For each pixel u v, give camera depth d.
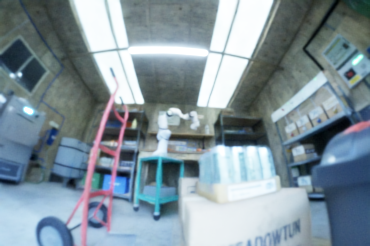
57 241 0.188
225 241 0.149
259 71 2.082
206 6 1.201
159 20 1.368
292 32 1.285
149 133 2.310
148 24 1.355
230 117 2.373
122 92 2.626
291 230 0.154
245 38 1.576
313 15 0.836
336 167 0.087
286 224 0.162
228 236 0.153
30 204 0.387
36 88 1.031
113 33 1.390
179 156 1.735
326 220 0.363
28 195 0.480
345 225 0.053
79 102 2.103
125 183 1.616
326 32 0.751
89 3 0.958
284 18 1.138
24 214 0.257
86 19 1.146
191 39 1.645
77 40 1.376
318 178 0.113
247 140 2.577
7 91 0.560
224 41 1.664
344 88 0.701
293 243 0.138
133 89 2.568
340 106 0.643
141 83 2.405
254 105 2.761
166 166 2.188
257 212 0.177
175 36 1.599
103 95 2.631
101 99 2.750
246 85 2.430
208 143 2.487
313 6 0.768
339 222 0.063
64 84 1.606
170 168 2.177
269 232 0.156
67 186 1.389
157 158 1.177
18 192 0.413
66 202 0.756
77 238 0.342
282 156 1.752
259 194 0.237
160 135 1.534
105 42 1.559
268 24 1.273
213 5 1.182
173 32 1.541
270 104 2.162
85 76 2.070
